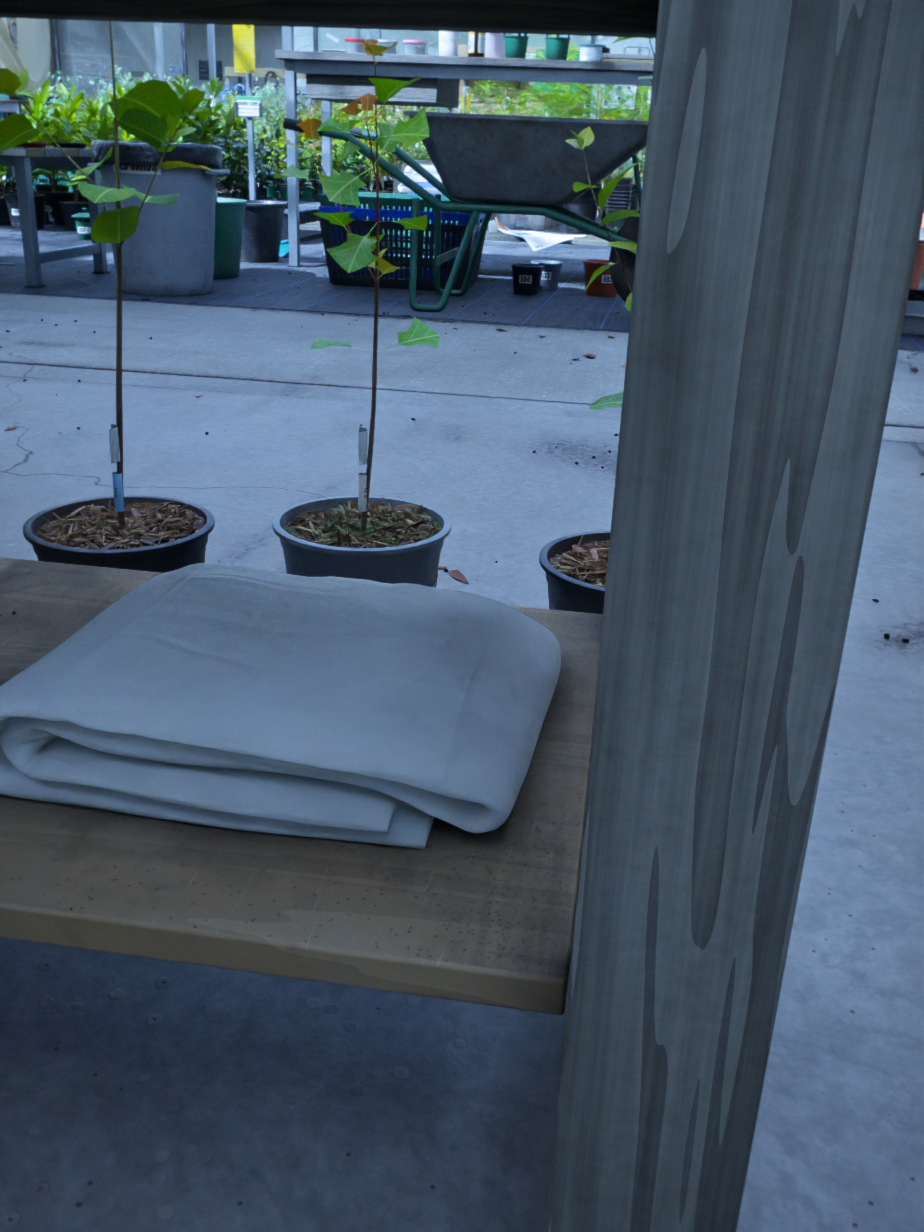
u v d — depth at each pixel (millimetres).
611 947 374
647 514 317
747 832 350
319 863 510
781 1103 675
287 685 584
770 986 370
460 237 4259
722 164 280
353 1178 614
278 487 1826
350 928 469
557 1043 713
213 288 4171
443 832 537
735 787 345
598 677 339
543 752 613
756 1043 380
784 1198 614
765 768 341
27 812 539
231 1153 626
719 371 299
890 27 264
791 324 292
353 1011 732
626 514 317
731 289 291
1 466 1874
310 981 757
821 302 289
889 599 1467
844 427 299
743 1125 394
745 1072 385
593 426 2325
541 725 621
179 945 467
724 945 367
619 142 3507
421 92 4665
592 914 370
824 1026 737
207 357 2871
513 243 6733
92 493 1755
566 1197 419
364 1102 663
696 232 287
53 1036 701
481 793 513
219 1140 634
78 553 1079
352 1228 586
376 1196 604
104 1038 702
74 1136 632
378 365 2865
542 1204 604
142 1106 654
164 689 557
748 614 323
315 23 698
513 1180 617
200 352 2933
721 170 281
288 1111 655
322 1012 730
